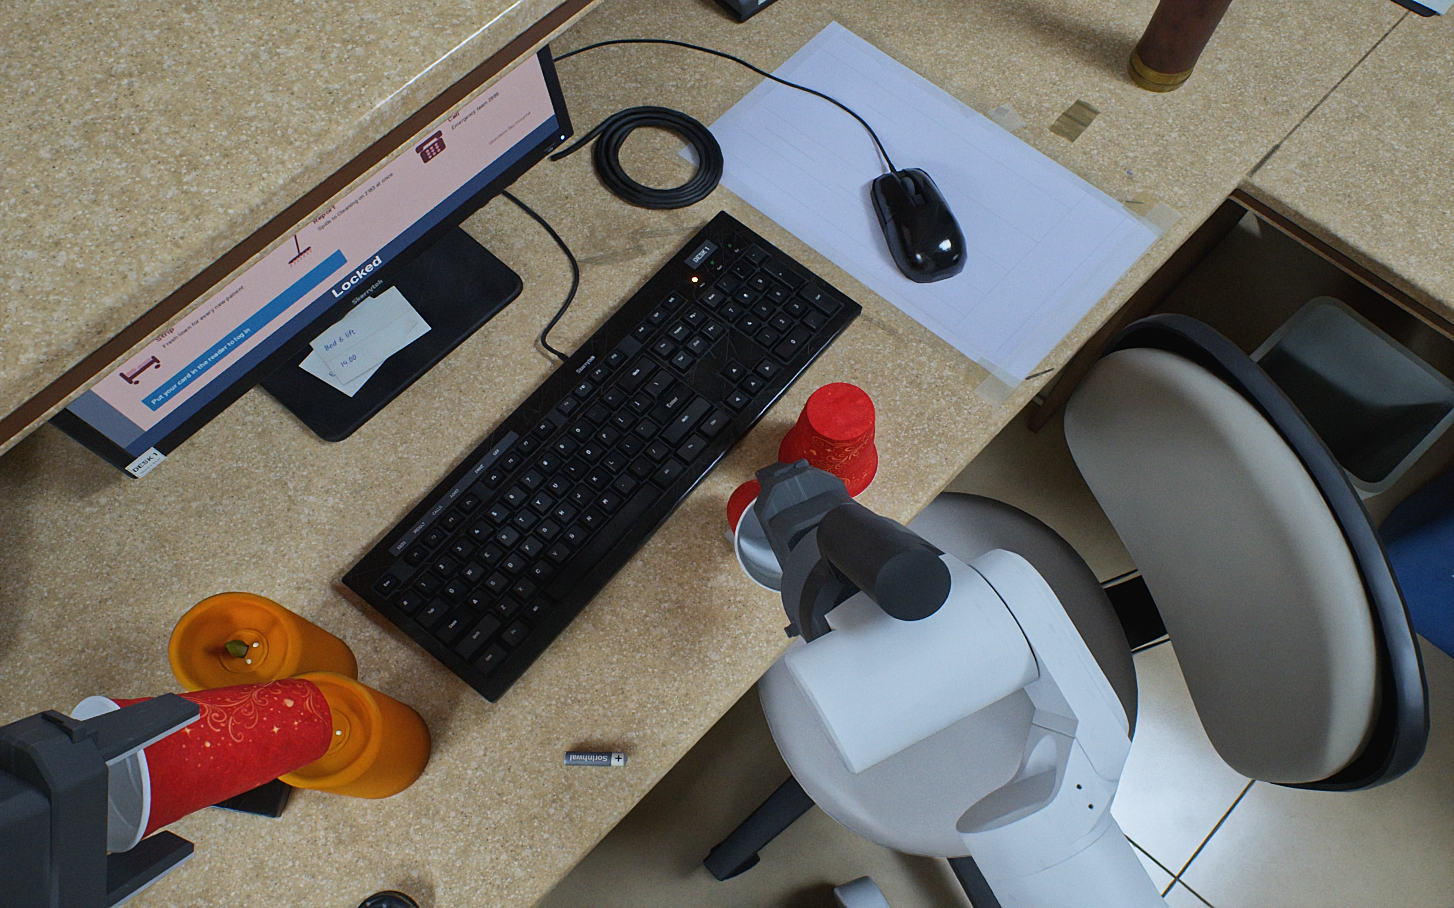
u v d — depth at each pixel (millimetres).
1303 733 848
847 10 1111
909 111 1065
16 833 461
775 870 1537
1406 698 800
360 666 868
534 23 627
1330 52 1093
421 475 926
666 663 869
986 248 1009
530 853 817
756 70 1079
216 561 899
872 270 1000
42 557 899
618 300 988
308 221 601
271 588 890
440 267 987
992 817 523
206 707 579
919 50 1093
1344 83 1080
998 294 991
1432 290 996
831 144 1050
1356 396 1615
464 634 860
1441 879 1536
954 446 938
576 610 871
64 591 889
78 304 536
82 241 549
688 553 902
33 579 893
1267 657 885
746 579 895
